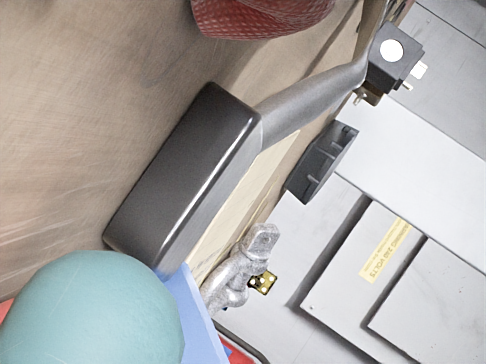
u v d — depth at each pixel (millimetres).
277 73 620
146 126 423
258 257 971
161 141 463
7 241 352
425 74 2717
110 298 137
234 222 863
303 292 2783
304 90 592
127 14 319
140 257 465
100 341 135
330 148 1031
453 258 2572
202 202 466
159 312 139
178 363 143
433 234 1113
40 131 314
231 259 955
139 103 392
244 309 2806
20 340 135
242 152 479
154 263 464
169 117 448
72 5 276
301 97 589
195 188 463
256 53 529
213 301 985
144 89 387
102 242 482
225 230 843
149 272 143
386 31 917
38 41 270
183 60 411
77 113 335
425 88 2718
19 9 248
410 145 1112
